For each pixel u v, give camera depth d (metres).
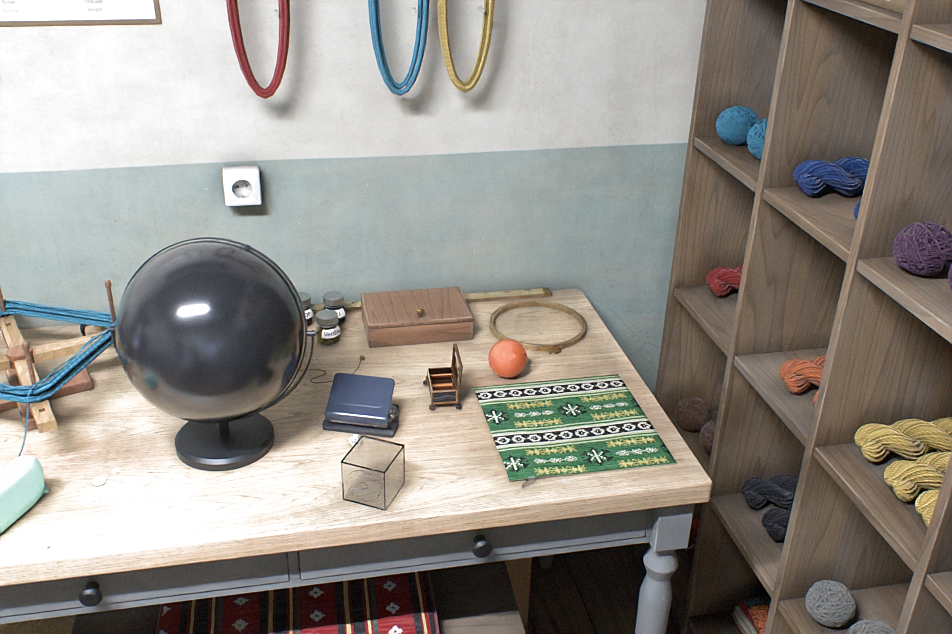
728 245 2.207
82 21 1.771
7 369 1.727
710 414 2.324
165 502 1.533
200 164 1.942
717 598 2.279
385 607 1.789
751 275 1.870
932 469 1.520
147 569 1.502
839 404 1.642
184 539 1.457
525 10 1.929
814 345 1.983
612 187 2.154
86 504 1.524
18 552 1.423
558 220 2.165
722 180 2.125
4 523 1.448
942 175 1.468
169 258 1.492
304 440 1.691
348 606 1.790
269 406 1.639
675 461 1.657
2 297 1.850
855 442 1.692
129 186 1.932
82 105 1.841
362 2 1.858
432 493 1.569
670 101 2.086
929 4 1.332
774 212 1.814
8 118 1.825
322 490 1.569
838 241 1.568
